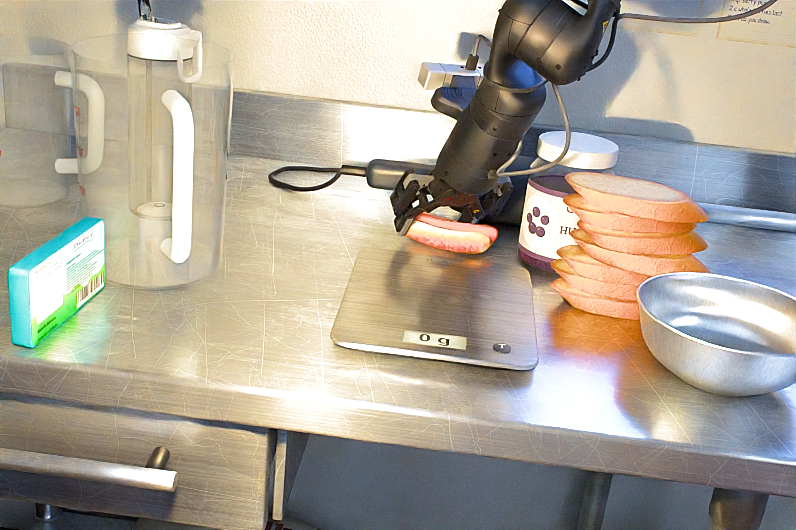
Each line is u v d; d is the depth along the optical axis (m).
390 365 0.912
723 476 0.839
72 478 0.927
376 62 1.434
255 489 0.912
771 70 1.388
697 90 1.408
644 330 0.929
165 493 0.923
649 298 0.984
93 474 0.863
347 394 0.855
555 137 1.152
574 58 0.936
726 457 0.831
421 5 1.398
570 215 1.124
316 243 1.179
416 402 0.854
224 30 1.437
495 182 1.110
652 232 1.029
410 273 1.075
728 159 1.416
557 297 1.099
